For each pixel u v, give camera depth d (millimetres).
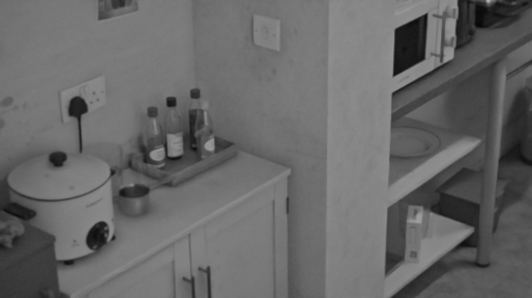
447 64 3547
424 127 4041
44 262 2389
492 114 3888
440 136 3973
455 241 4019
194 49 3132
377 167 3183
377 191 3221
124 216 2782
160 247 2664
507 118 4921
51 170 2569
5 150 2693
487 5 3794
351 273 3232
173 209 2813
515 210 4546
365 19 2920
